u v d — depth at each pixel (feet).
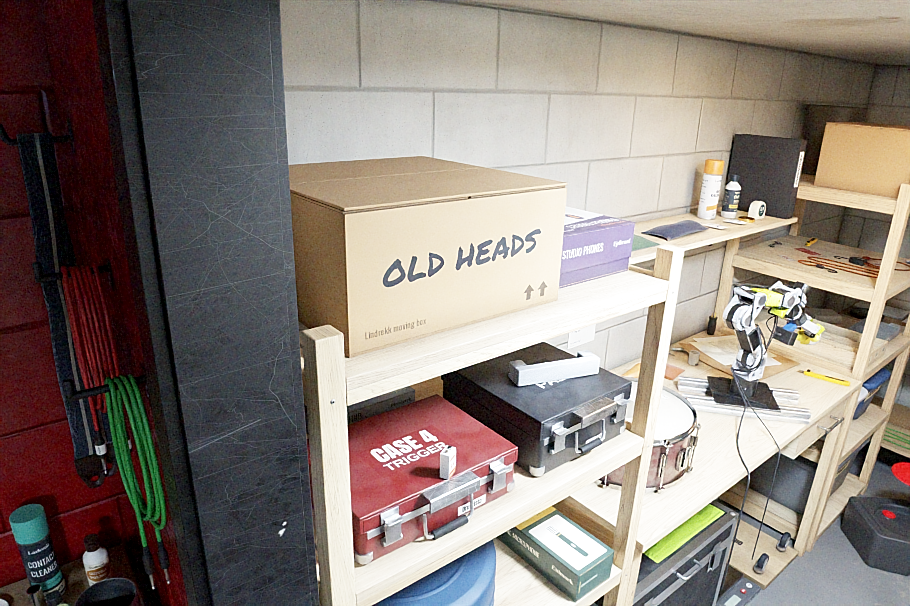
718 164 7.033
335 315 2.651
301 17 3.966
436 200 2.688
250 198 1.913
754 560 8.049
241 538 2.252
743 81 7.595
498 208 2.916
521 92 5.341
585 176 6.193
